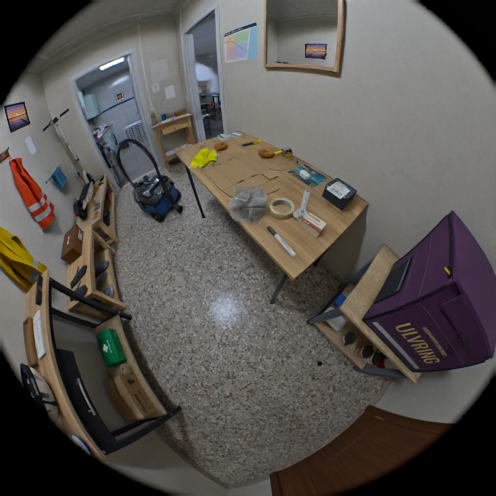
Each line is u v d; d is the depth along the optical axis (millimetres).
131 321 945
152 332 921
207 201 1789
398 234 611
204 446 328
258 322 1029
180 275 1242
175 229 1543
